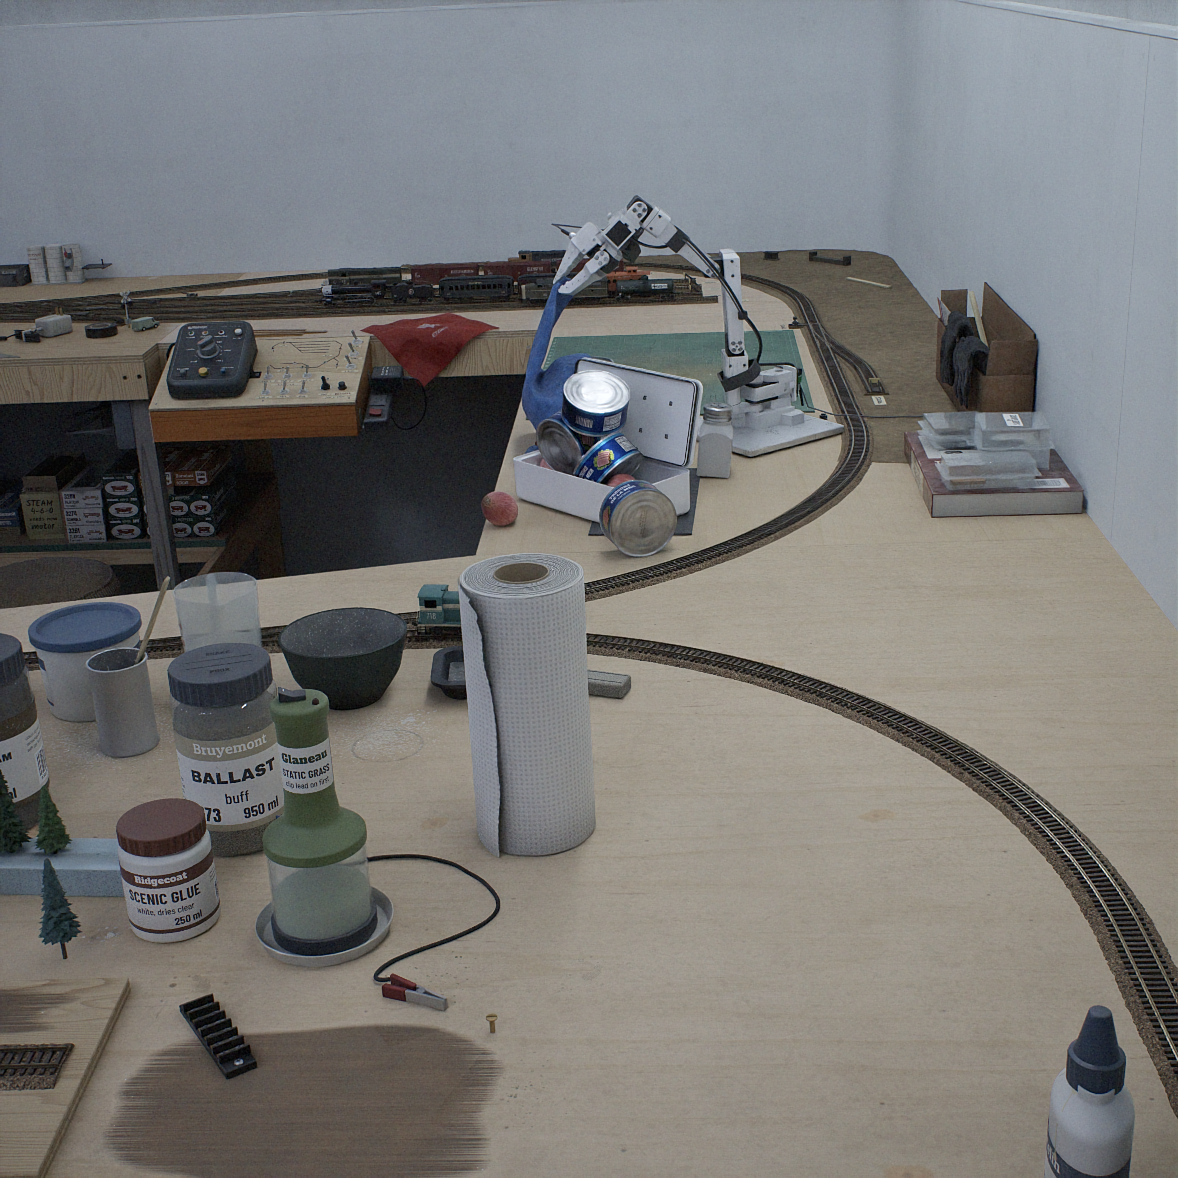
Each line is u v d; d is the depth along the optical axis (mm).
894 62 3526
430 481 4083
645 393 2098
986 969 1142
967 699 1546
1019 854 1282
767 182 3761
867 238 3744
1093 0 2010
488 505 2039
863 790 1390
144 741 1515
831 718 1521
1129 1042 1060
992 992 1117
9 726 1351
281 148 3777
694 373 2760
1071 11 2085
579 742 1296
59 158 3806
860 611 1760
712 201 3782
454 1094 1042
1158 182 1697
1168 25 1704
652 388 2089
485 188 3792
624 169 3763
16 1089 1047
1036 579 1823
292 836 1169
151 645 1736
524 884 1274
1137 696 1536
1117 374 1870
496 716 1272
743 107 3702
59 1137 1012
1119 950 1145
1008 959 1152
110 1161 998
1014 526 1989
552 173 3773
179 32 3692
